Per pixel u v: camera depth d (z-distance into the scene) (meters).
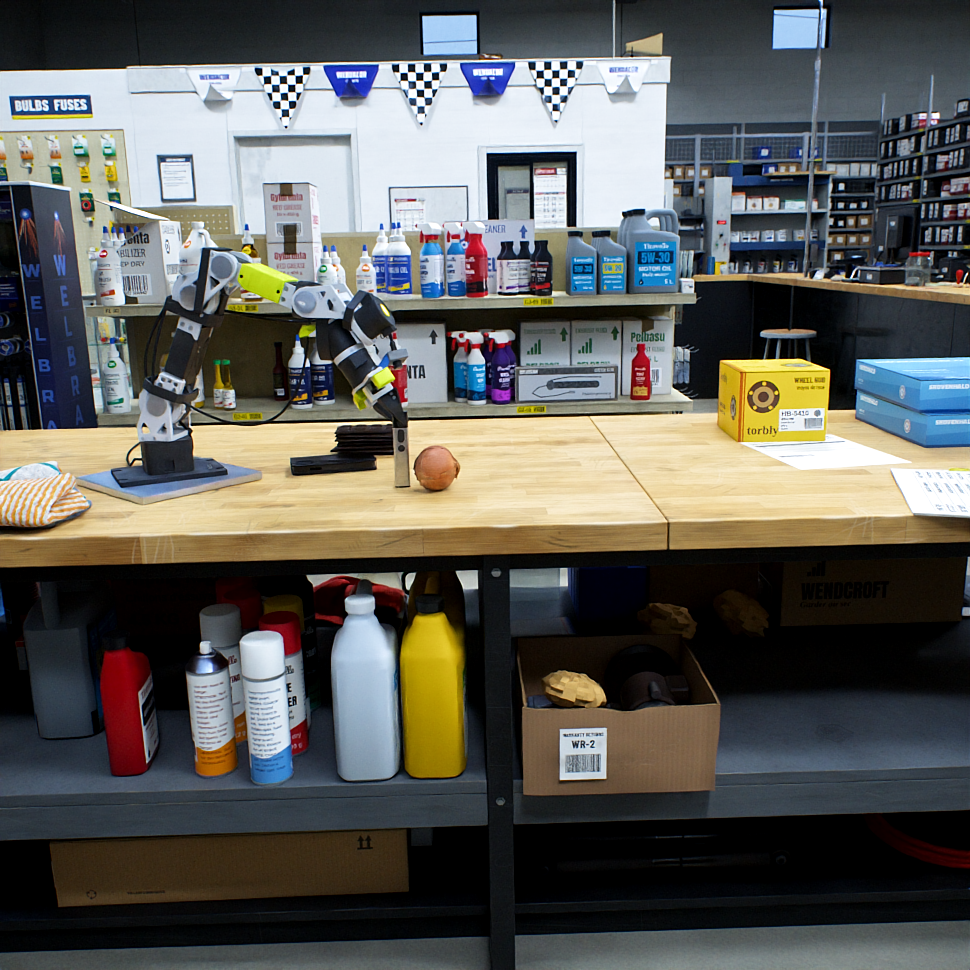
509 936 1.588
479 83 6.701
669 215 3.631
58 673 1.643
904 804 1.548
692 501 1.519
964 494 1.505
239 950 1.705
